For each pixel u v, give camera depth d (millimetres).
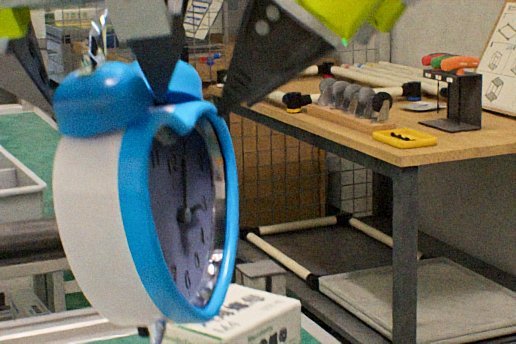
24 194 954
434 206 3202
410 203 2113
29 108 1647
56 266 907
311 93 2907
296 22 424
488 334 2329
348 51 3305
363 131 2312
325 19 390
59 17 5116
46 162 1255
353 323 2469
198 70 3466
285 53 434
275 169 3717
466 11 2922
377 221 3331
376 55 3351
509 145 2170
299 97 2589
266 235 3209
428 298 2536
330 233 3212
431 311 2449
